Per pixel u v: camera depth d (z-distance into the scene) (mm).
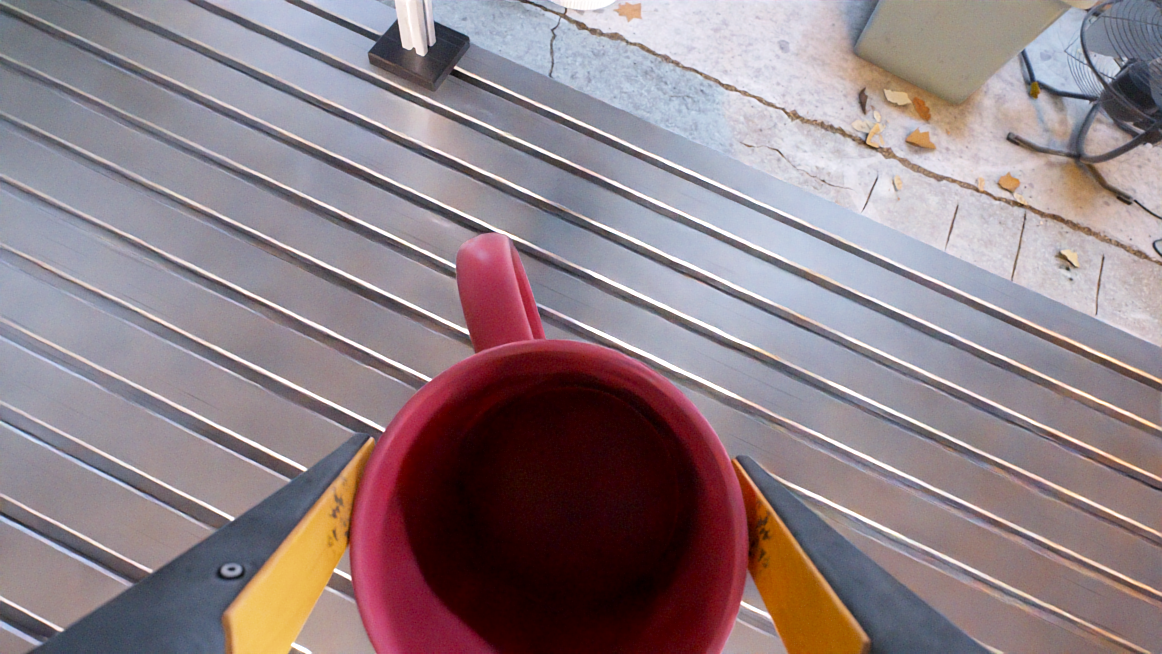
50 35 483
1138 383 469
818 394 431
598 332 429
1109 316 1529
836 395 446
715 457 126
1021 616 388
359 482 132
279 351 394
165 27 486
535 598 211
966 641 83
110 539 341
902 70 1746
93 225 425
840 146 1639
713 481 139
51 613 324
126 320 391
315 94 478
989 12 1507
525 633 177
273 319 415
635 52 1679
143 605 78
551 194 469
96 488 350
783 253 474
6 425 358
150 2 493
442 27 506
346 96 481
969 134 1717
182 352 386
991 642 379
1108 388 463
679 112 1617
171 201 439
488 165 472
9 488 344
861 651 84
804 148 1622
